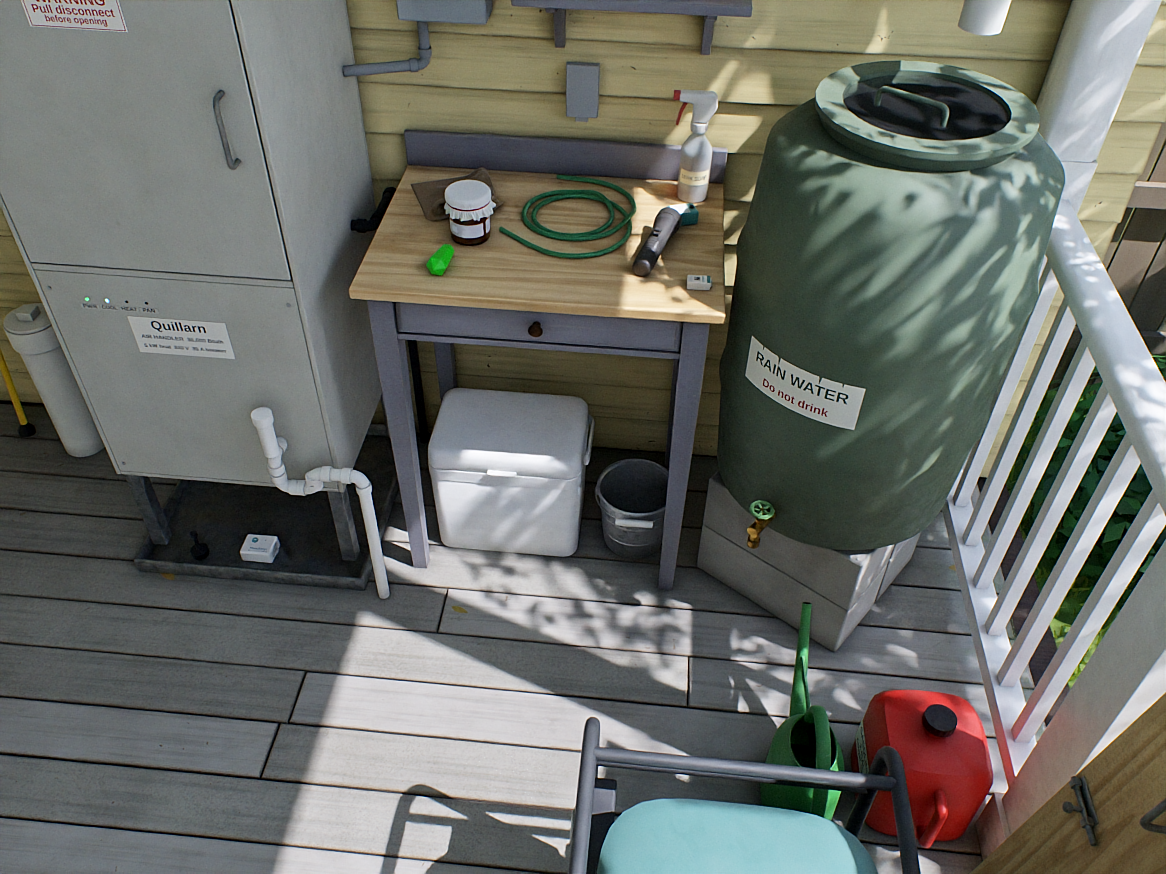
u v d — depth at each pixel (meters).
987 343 1.725
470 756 2.110
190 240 1.830
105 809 2.019
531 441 2.339
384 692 2.224
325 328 2.045
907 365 1.725
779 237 1.735
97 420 2.184
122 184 1.763
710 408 2.688
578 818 1.407
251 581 2.453
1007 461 2.178
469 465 2.320
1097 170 2.120
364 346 2.335
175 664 2.273
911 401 1.783
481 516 2.441
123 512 2.619
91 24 1.570
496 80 2.122
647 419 2.732
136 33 1.572
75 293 1.946
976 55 1.985
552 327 1.927
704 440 2.770
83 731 2.147
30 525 2.583
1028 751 1.975
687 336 1.906
